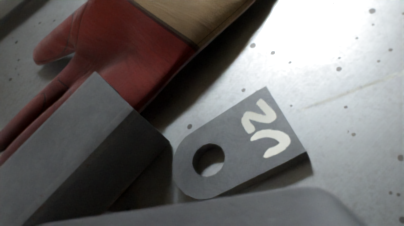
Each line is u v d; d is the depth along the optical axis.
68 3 0.479
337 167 0.263
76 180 0.278
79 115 0.295
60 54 0.410
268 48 0.330
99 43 0.374
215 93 0.331
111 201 0.314
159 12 0.336
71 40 0.387
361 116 0.273
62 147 0.287
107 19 0.357
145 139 0.301
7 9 0.499
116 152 0.289
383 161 0.254
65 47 0.399
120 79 0.344
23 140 0.367
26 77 0.445
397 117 0.263
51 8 0.488
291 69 0.312
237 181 0.276
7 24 0.511
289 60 0.317
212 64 0.347
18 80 0.448
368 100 0.276
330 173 0.263
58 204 0.280
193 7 0.338
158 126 0.339
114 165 0.294
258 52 0.332
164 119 0.340
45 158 0.288
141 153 0.306
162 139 0.313
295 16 0.334
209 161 0.304
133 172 0.312
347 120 0.275
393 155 0.253
